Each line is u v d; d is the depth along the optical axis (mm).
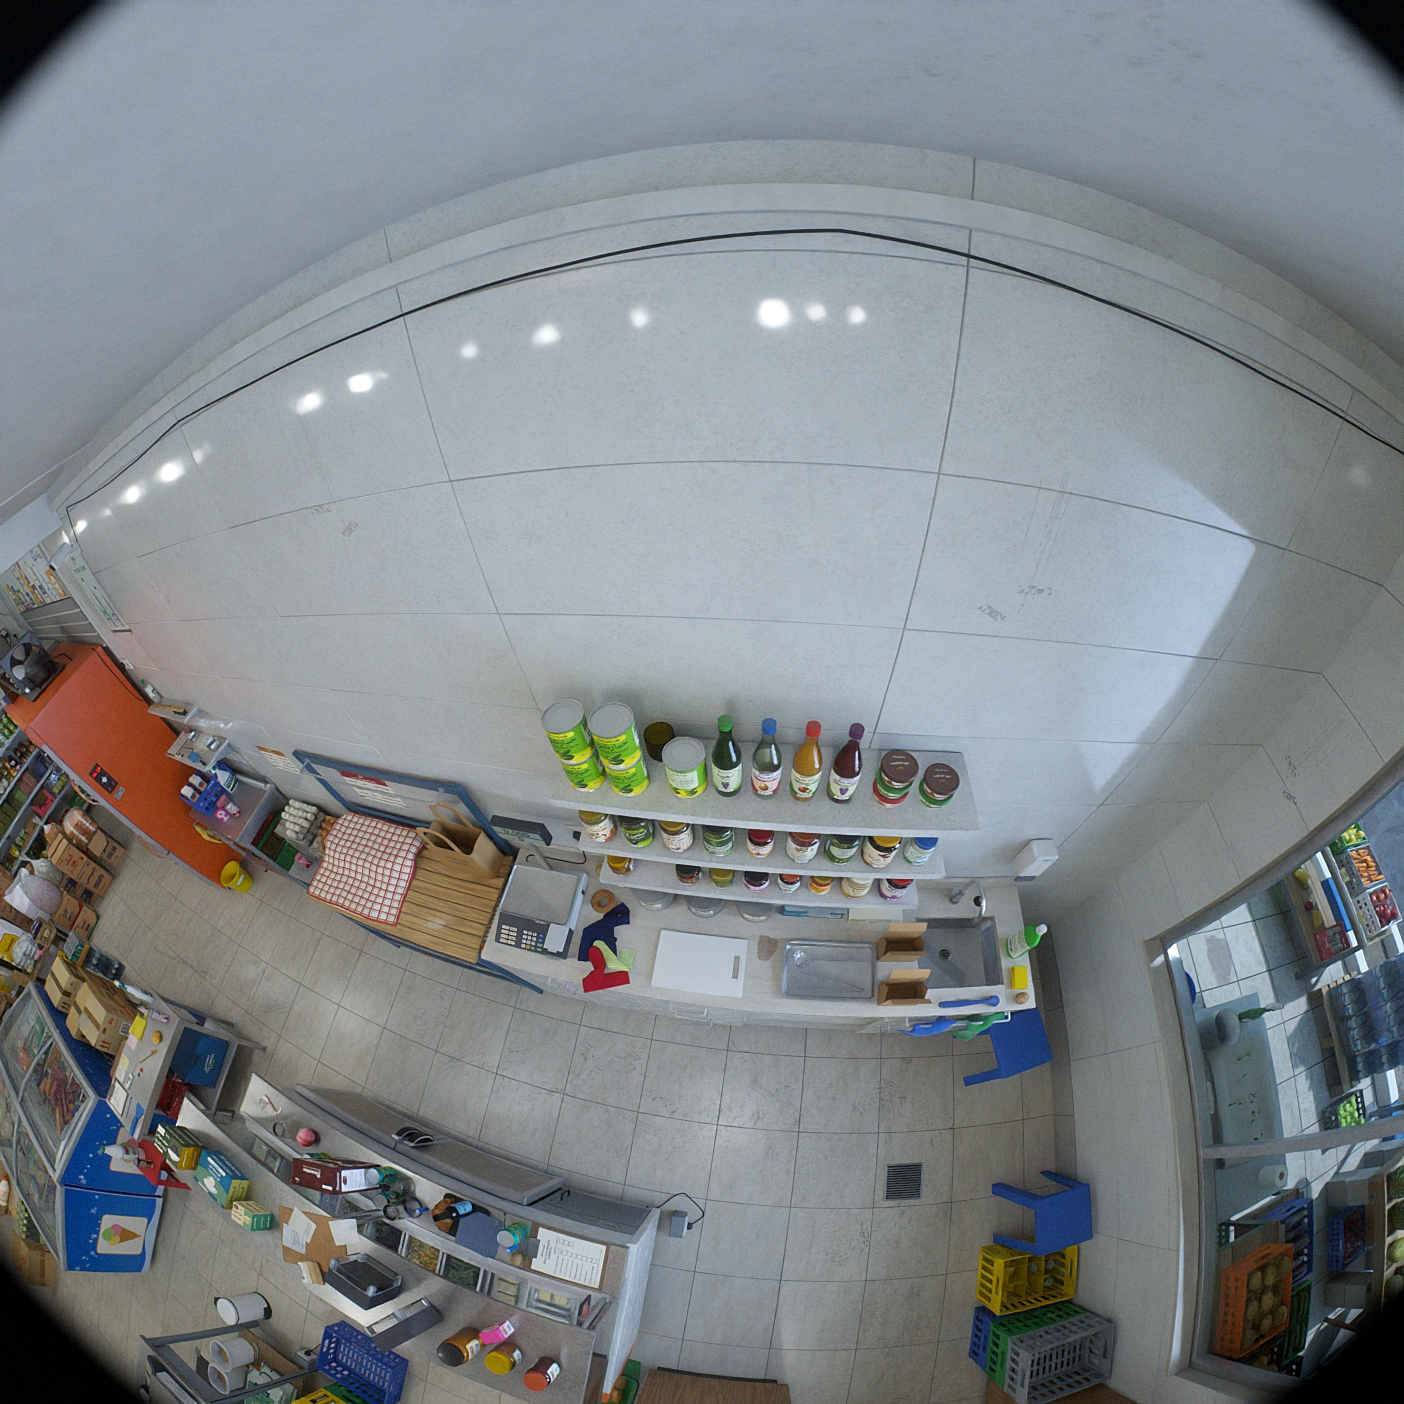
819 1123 1730
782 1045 2045
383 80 129
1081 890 1786
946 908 1700
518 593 997
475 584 993
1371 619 552
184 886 2483
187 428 703
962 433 640
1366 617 569
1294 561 586
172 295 284
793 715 1157
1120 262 371
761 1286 1123
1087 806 1294
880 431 666
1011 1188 1229
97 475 778
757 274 526
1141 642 835
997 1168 1395
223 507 879
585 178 435
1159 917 1331
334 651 1242
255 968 2136
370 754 1683
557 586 971
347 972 2241
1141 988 1306
